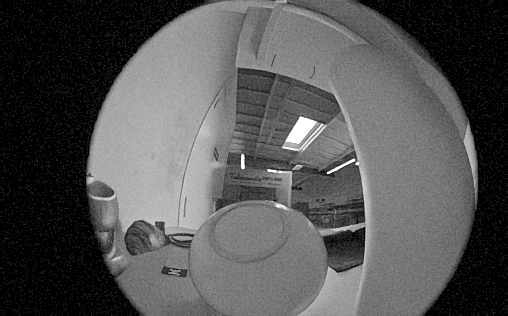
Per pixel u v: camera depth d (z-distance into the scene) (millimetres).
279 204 96
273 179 4043
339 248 237
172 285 53
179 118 338
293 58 228
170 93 213
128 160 117
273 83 2593
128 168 121
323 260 60
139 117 119
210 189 980
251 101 3492
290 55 218
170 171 354
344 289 86
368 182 75
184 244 188
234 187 3571
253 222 73
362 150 80
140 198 176
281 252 53
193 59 216
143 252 67
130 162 127
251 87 2917
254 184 3791
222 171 1434
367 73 53
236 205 88
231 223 71
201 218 749
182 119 364
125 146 96
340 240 306
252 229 67
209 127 731
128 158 116
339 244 267
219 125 966
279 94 3210
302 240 63
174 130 328
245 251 52
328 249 240
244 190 3650
